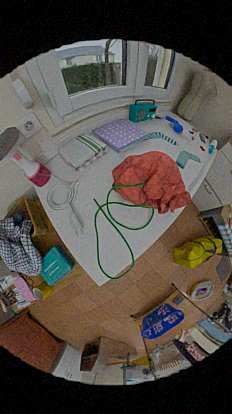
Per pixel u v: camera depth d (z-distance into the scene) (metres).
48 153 0.336
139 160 0.231
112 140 0.342
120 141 0.339
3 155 0.119
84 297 0.986
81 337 0.762
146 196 0.266
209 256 0.705
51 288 0.355
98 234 0.302
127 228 0.297
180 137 0.396
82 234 0.303
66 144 0.333
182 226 1.144
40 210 0.459
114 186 0.262
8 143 0.113
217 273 0.920
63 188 0.338
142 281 1.021
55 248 0.362
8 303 0.235
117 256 0.286
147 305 0.931
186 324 0.712
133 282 1.023
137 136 0.343
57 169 0.358
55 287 0.374
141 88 0.235
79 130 0.341
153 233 0.297
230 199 0.565
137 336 0.761
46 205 0.327
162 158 0.213
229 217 0.677
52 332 0.743
